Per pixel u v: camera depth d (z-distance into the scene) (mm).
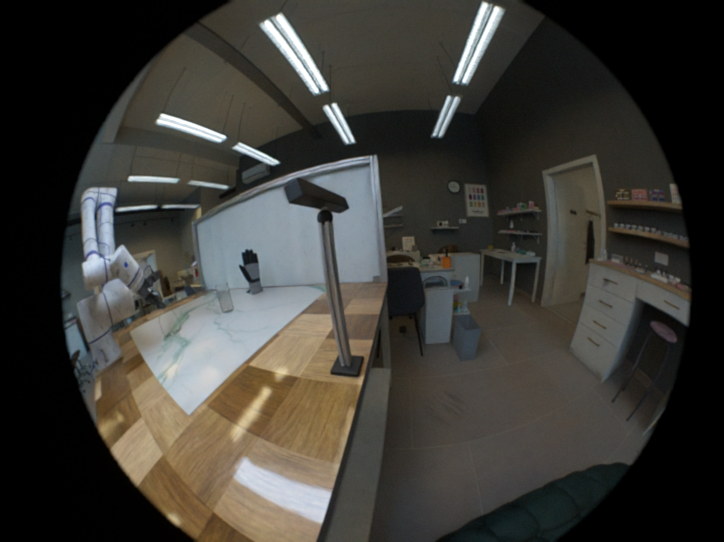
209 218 1100
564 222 1591
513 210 2369
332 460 152
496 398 906
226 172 3561
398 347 1744
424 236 3755
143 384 132
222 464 94
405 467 589
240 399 234
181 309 733
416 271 1322
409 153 3290
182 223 3834
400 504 373
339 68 1520
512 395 875
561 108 601
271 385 288
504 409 792
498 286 3181
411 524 251
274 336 487
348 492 354
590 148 542
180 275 4051
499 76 1202
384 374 1084
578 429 326
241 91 1293
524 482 262
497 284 3310
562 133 840
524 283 2509
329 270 296
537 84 665
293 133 3328
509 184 2489
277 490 90
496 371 1159
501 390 957
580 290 1761
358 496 337
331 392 283
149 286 305
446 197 3471
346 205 335
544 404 671
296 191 191
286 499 81
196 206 3452
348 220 987
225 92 1101
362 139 3291
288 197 195
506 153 2247
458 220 3571
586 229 1489
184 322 547
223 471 84
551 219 1648
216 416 176
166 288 3013
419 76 1766
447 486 427
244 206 1034
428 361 1473
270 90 1344
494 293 2846
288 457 146
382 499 410
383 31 734
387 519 293
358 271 1055
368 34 792
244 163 3622
